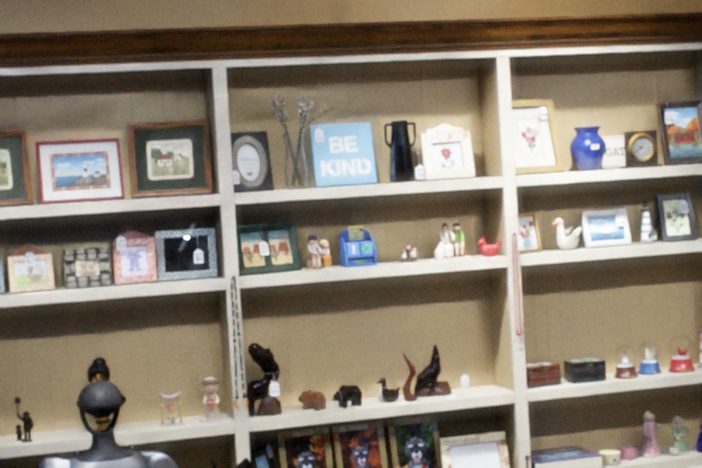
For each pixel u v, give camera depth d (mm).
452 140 4743
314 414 4530
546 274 4953
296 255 4606
